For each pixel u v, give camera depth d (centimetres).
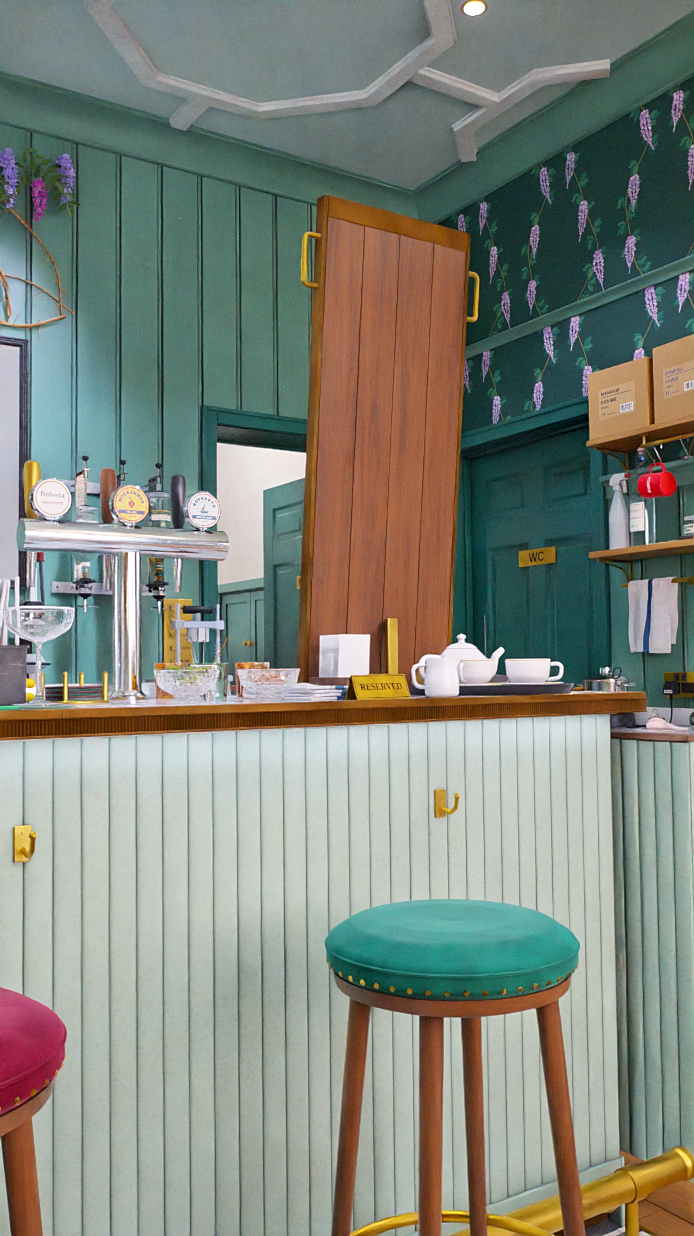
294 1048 172.0
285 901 172.8
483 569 469.5
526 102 405.9
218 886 166.2
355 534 246.3
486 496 468.9
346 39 363.9
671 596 362.9
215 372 434.6
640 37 364.4
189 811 164.4
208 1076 163.7
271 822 171.8
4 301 389.2
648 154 381.3
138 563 200.9
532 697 194.9
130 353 414.9
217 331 436.0
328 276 238.6
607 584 392.4
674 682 362.0
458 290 258.5
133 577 199.8
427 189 474.9
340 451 242.9
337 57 374.6
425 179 469.0
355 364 243.8
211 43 365.2
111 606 405.7
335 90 396.0
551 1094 139.7
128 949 157.7
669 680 364.9
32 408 392.9
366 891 181.0
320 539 241.3
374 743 183.4
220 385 435.6
